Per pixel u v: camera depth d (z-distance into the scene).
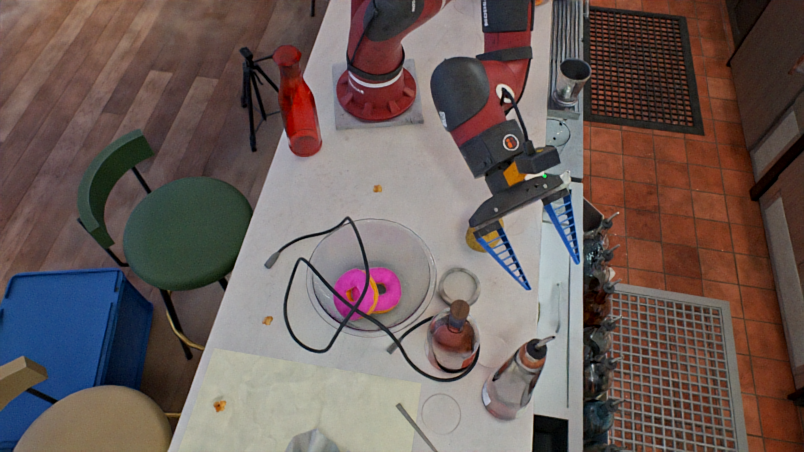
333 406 1.078
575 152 1.803
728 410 2.132
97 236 1.403
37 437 1.334
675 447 2.054
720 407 2.131
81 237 2.472
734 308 2.354
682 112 2.917
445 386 1.103
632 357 2.237
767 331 2.303
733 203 2.627
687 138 2.827
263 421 1.062
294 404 1.079
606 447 1.296
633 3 3.361
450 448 1.044
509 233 1.285
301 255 1.246
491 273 1.232
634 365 2.217
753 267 2.454
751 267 2.454
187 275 1.561
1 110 2.840
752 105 2.749
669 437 2.072
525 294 1.207
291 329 1.151
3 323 1.932
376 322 1.061
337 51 1.582
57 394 1.812
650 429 2.095
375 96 1.404
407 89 1.459
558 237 1.653
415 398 1.089
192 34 3.153
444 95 0.821
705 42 3.194
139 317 2.194
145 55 3.061
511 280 1.224
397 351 1.137
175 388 2.141
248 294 1.196
